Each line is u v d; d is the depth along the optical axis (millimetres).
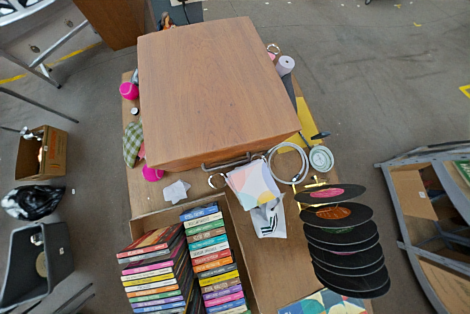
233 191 388
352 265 222
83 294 897
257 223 378
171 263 238
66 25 1018
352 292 219
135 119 459
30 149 1028
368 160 1164
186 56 288
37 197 890
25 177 873
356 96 1317
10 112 1277
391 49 1528
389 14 1729
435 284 799
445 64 1494
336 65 1404
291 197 406
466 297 716
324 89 1324
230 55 289
